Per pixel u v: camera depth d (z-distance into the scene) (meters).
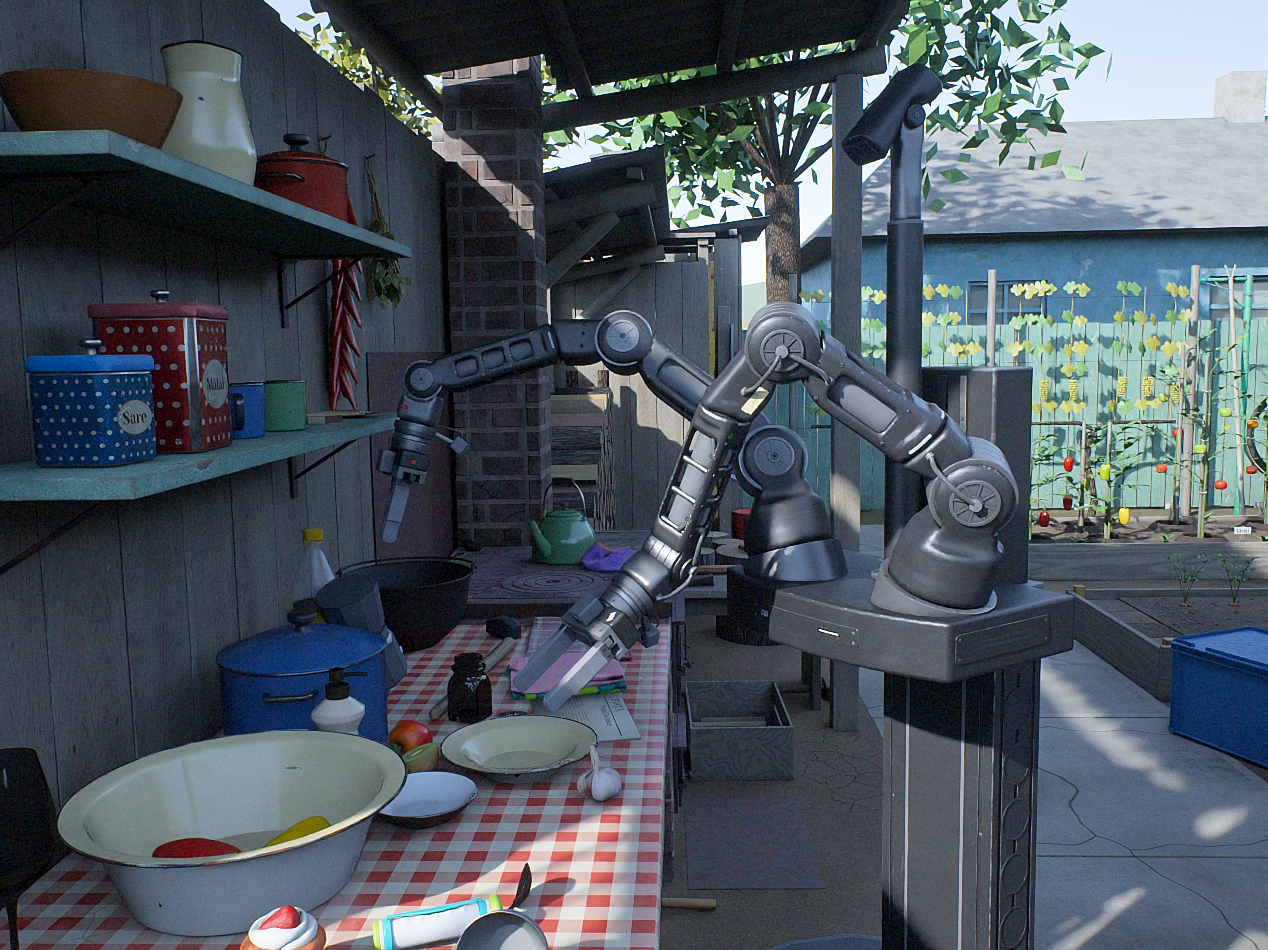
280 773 1.323
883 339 8.489
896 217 1.546
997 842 1.632
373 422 1.801
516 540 3.400
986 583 1.379
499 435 3.365
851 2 3.165
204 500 1.655
